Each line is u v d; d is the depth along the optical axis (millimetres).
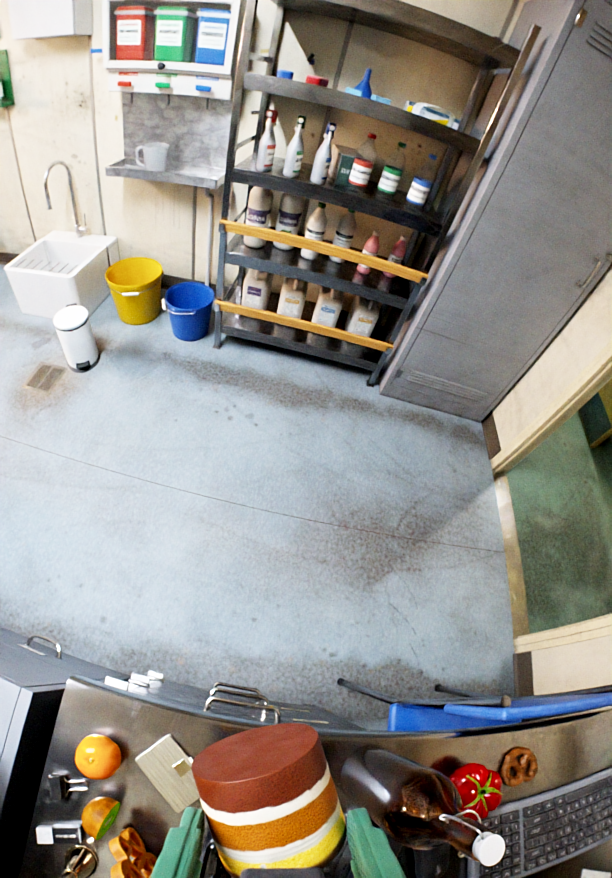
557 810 343
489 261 1234
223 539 1289
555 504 1751
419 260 1667
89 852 242
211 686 977
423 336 1579
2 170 1427
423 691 1086
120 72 1016
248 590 1199
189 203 1647
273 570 1262
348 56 1039
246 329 1794
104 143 1371
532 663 1106
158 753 345
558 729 447
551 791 371
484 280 1303
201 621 1097
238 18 856
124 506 1266
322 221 1409
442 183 1421
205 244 1840
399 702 694
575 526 1690
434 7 829
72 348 1472
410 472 1663
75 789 289
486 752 418
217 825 131
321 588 1259
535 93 730
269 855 118
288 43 1015
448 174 1382
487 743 428
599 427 2075
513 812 344
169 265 1964
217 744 192
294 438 1633
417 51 981
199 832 121
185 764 344
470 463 1782
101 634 982
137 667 954
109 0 757
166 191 1594
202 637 1066
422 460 1722
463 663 1170
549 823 329
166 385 1648
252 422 1634
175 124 1306
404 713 672
